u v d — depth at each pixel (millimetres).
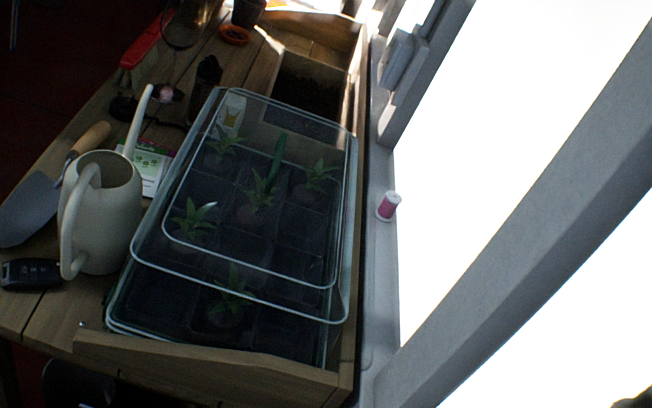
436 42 842
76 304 603
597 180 322
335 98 1153
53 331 564
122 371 568
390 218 815
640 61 308
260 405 585
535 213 384
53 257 636
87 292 621
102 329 594
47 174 731
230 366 537
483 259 441
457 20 814
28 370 1306
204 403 594
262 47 1294
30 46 2387
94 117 864
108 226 590
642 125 291
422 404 494
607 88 338
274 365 537
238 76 1143
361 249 773
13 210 643
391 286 712
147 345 541
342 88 1158
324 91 1141
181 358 536
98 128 800
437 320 486
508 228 417
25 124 1987
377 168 914
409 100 915
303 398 566
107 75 2445
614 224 336
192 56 1136
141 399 1059
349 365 572
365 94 1076
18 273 580
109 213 579
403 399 494
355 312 633
